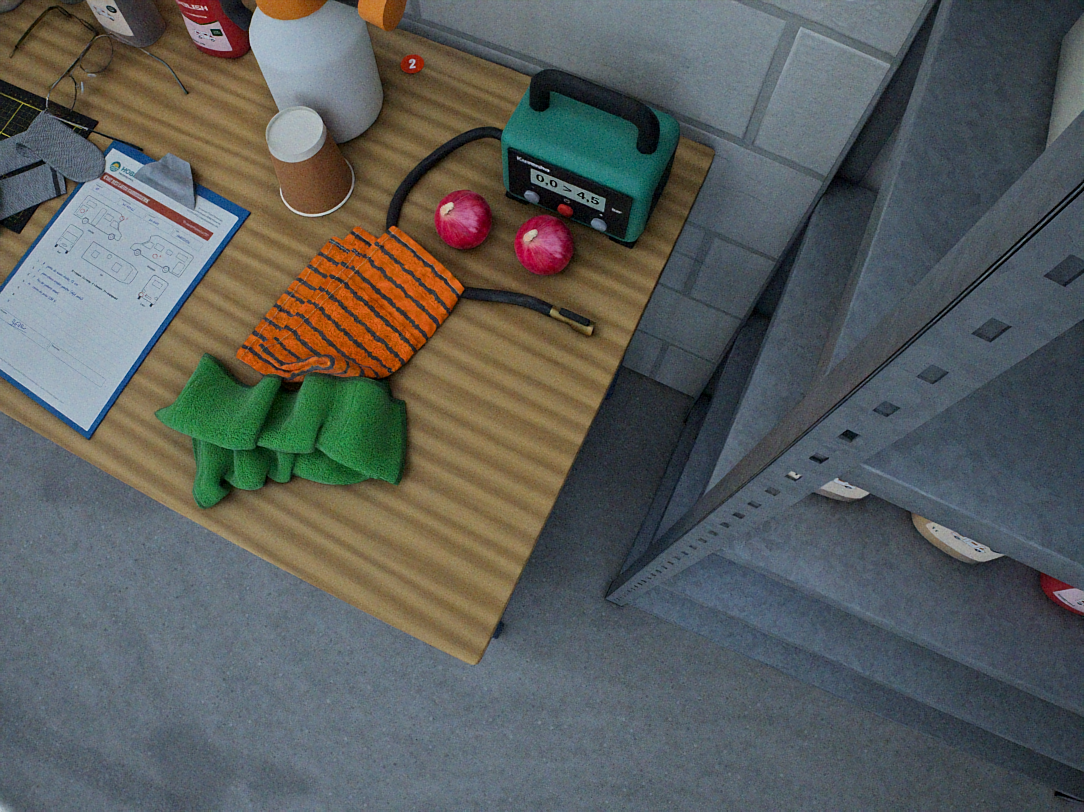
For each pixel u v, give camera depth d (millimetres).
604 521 1778
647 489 1798
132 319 935
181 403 866
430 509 879
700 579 1203
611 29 924
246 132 1010
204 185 989
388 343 916
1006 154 525
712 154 1002
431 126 1012
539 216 920
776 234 1147
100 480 1795
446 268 957
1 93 1031
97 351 923
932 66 545
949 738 1534
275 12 806
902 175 519
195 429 852
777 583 1201
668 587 1213
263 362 913
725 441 854
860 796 1614
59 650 1687
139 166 993
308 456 871
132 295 943
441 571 861
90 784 1609
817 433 446
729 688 1680
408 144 1004
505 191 986
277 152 875
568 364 925
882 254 502
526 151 865
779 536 822
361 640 1705
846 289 529
